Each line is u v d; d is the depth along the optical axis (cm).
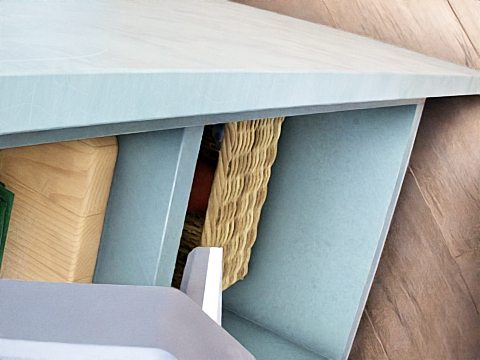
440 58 81.5
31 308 11.6
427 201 84.7
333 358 75.1
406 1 82.7
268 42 47.2
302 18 90.4
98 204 40.8
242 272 77.8
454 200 82.8
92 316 11.5
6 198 43.0
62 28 32.3
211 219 65.4
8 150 42.7
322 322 75.3
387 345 89.8
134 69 25.4
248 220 73.9
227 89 30.8
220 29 48.8
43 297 12.0
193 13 58.4
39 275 42.6
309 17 89.9
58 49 26.2
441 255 84.5
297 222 75.4
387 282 88.8
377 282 89.5
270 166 75.3
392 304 88.8
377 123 69.2
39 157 41.3
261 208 77.5
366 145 70.1
